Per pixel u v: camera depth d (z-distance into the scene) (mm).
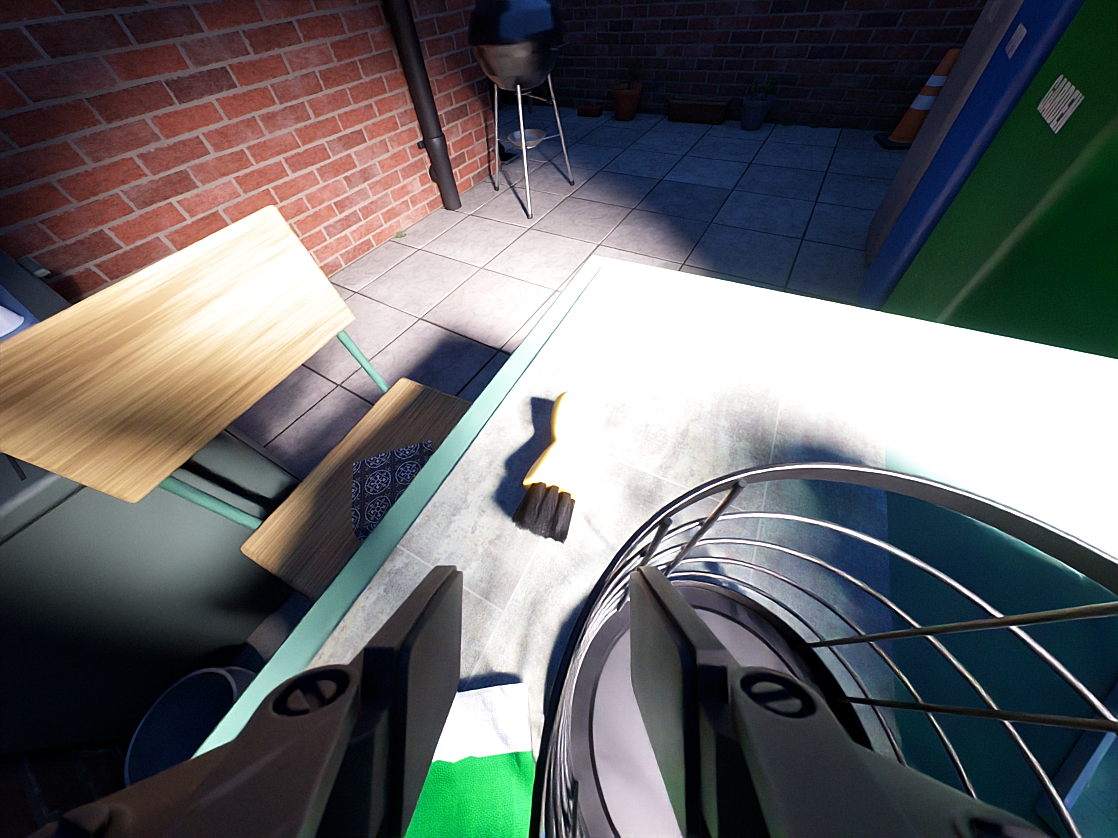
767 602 227
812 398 322
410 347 1496
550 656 219
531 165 2667
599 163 2592
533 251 1901
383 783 53
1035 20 781
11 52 957
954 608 221
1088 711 189
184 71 1220
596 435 314
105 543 558
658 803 174
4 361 338
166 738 685
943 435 293
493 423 331
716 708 55
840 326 375
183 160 1293
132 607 622
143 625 648
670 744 63
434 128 1947
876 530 249
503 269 1814
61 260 1150
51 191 1088
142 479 442
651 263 1749
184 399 460
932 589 227
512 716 194
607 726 192
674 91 3031
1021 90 775
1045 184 546
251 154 1444
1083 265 556
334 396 1352
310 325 577
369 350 1502
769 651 207
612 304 426
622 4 2825
